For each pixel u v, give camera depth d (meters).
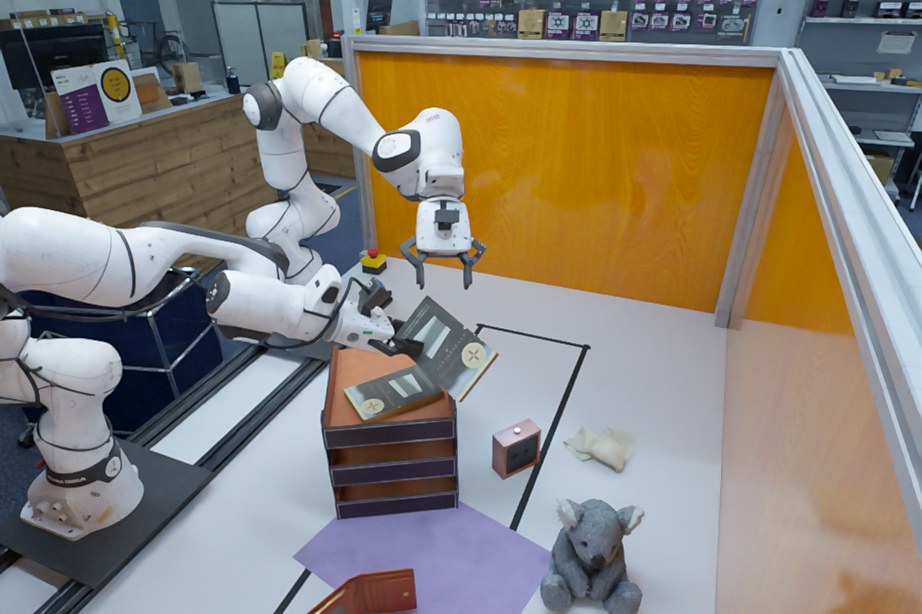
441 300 1.963
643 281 1.902
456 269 2.157
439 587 1.068
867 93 4.728
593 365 1.639
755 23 4.772
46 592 1.072
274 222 1.511
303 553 1.134
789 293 0.931
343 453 1.219
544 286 2.035
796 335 0.821
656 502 1.226
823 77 4.600
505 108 1.800
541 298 1.964
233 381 1.603
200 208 3.681
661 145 1.678
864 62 4.641
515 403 1.505
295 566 1.110
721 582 1.019
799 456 0.679
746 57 1.470
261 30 8.875
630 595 0.981
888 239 0.486
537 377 1.596
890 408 0.345
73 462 1.064
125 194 3.186
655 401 1.503
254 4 8.697
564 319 1.848
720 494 1.239
